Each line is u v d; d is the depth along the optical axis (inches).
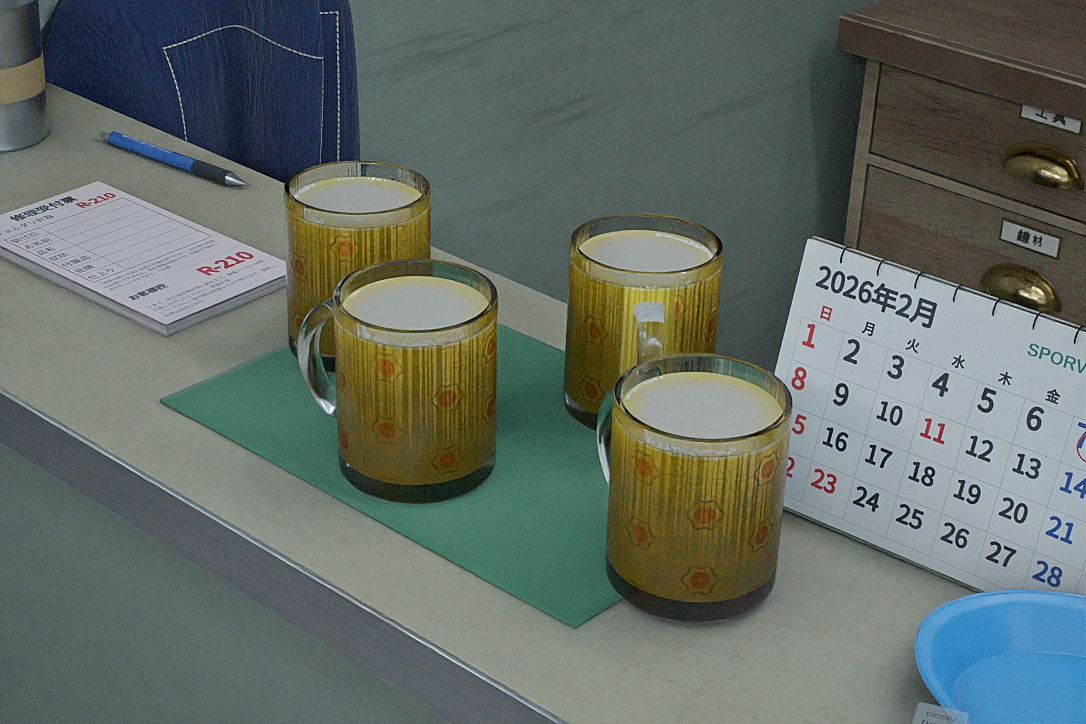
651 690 32.74
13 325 43.55
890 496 36.49
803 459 37.49
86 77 58.32
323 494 37.80
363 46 67.31
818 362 37.02
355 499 37.55
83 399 40.72
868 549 36.86
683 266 39.40
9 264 46.33
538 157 76.89
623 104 79.96
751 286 92.79
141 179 51.20
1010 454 34.98
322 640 35.74
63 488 41.60
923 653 32.38
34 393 40.86
